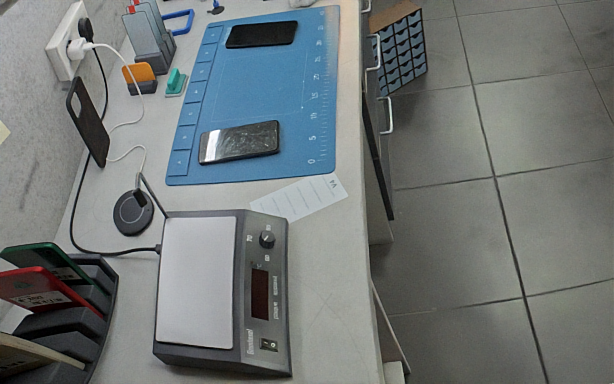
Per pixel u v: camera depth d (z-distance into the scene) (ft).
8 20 2.109
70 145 2.599
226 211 2.378
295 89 3.259
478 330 4.695
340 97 3.225
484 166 6.231
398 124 6.723
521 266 5.241
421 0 8.746
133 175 2.662
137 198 1.913
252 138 2.905
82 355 1.680
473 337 4.637
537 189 5.979
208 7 3.974
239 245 2.236
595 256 5.310
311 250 2.420
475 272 5.188
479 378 4.304
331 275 2.322
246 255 2.210
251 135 2.922
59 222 2.298
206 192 2.635
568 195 5.910
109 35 3.416
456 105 6.977
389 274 5.144
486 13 8.467
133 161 2.745
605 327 4.689
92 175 2.608
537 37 8.016
